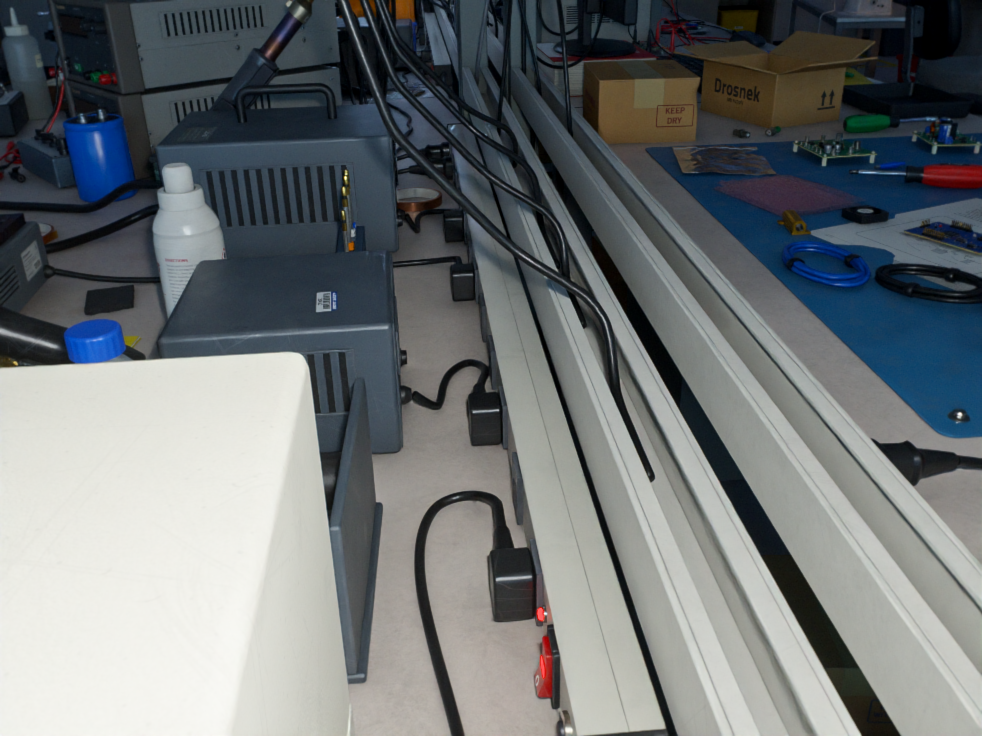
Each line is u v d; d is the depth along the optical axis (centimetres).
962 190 119.7
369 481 54.5
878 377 73.5
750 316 62.1
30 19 735.4
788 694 36.2
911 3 299.9
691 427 151.7
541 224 86.6
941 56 285.1
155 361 20.3
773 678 37.8
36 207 120.1
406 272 97.4
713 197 119.3
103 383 19.4
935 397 69.9
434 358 78.4
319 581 20.4
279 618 15.2
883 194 118.8
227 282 66.3
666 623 37.5
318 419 61.4
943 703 33.3
